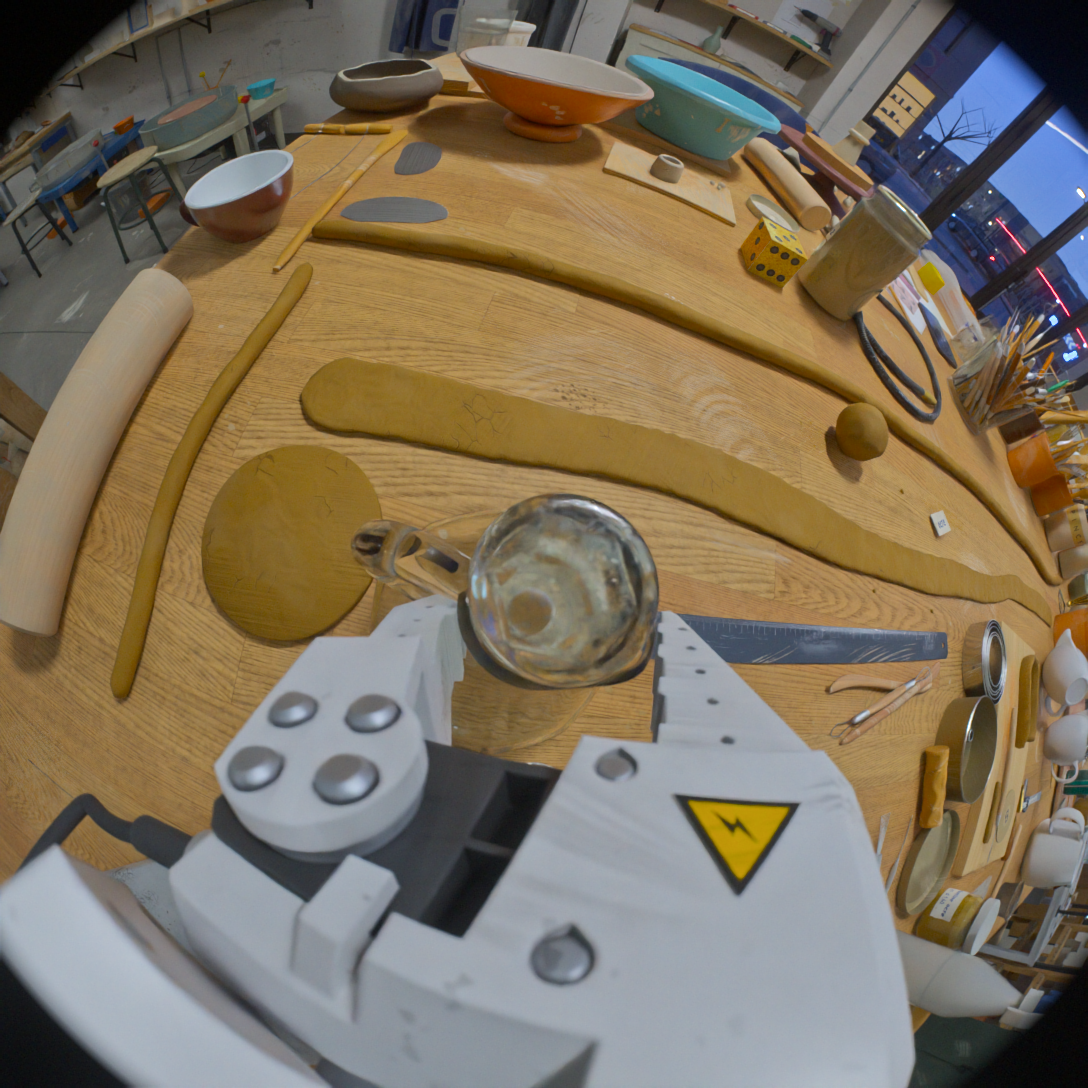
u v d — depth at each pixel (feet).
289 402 0.733
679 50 2.737
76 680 0.478
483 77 0.852
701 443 0.900
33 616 0.385
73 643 0.494
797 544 0.899
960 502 1.240
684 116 1.206
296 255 0.829
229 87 2.470
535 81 0.817
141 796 0.468
